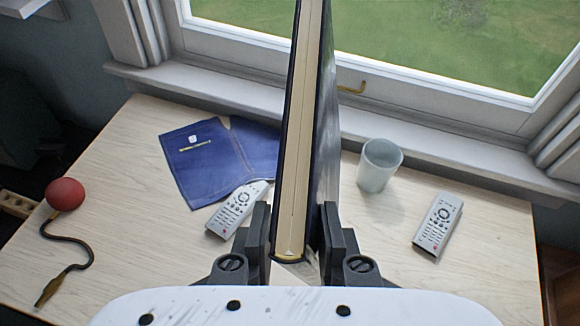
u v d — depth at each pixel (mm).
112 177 767
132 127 852
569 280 755
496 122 786
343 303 84
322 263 146
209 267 664
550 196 802
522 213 773
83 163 783
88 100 1103
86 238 683
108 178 765
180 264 664
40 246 668
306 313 81
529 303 658
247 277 120
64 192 681
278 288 89
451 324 78
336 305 83
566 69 662
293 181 156
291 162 160
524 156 788
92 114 1160
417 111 827
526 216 769
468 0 627
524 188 808
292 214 151
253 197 732
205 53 891
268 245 148
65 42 925
